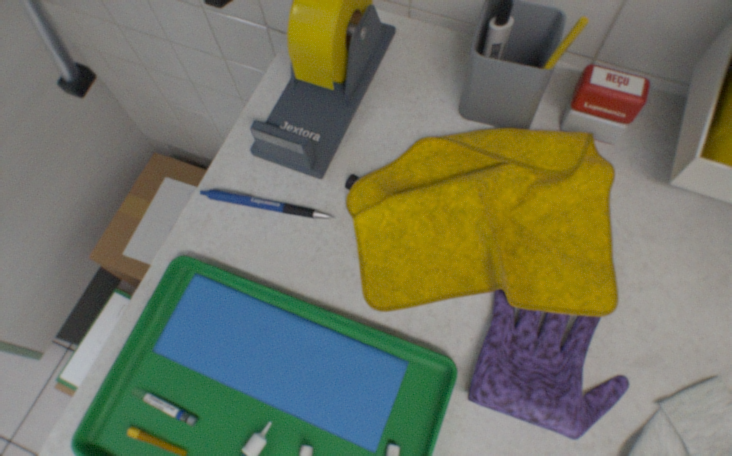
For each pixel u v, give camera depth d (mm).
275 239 512
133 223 1217
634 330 464
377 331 454
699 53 508
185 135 1228
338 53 500
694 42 500
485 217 479
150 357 468
